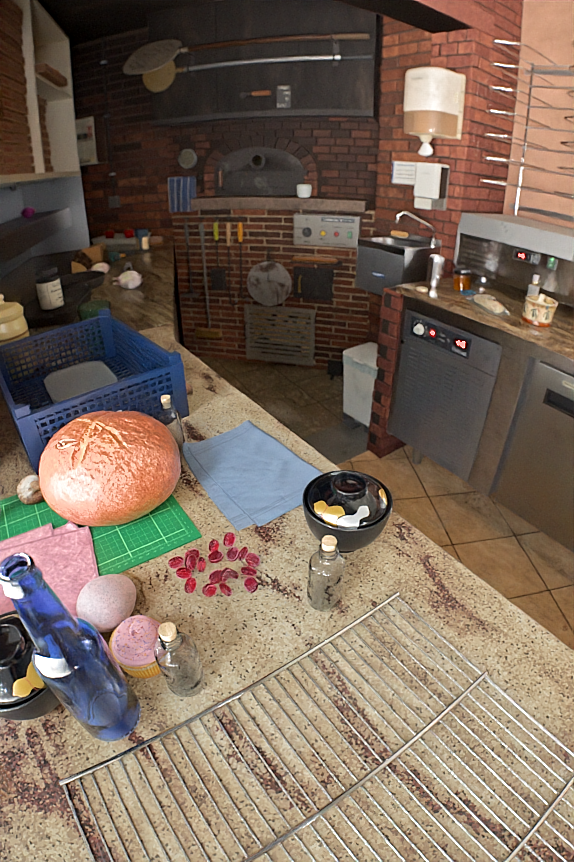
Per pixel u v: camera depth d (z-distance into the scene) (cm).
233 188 252.4
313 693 39.9
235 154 240.7
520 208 189.1
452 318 160.2
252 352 313.8
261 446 74.2
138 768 32.8
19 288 178.6
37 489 59.9
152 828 28.3
